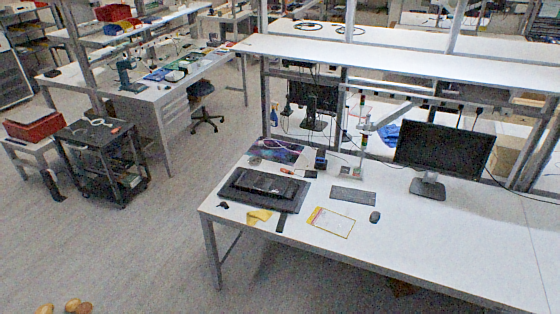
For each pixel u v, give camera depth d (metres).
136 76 3.535
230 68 6.191
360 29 2.330
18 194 3.368
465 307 2.394
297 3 6.469
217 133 4.323
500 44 2.060
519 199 2.110
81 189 3.245
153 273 2.621
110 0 6.659
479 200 2.102
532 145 2.025
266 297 2.455
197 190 3.419
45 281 2.563
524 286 1.612
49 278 2.585
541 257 1.750
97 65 3.255
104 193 3.198
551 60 1.829
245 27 6.449
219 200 2.100
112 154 2.943
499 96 5.224
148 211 3.174
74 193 3.381
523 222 1.950
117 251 2.793
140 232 2.962
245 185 2.109
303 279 2.578
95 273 2.621
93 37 3.051
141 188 3.275
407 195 2.139
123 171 3.129
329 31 2.296
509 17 5.038
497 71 1.698
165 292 2.488
